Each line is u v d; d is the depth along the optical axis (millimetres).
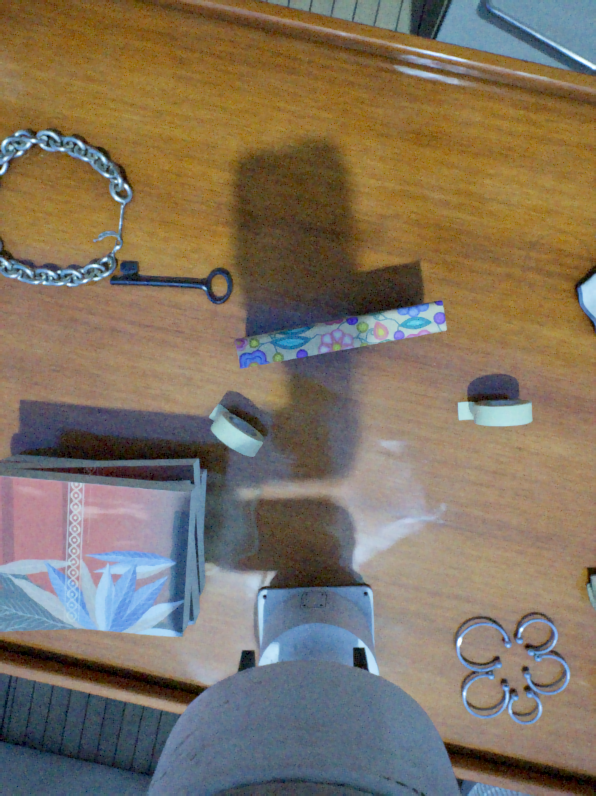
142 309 541
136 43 510
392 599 571
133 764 1426
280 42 506
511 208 518
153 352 546
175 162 523
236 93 513
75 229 534
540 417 542
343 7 1182
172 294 538
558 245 521
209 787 85
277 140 517
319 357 542
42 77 517
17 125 523
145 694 571
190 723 124
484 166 514
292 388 546
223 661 585
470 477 552
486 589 566
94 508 457
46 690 1408
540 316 530
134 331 544
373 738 110
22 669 571
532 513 554
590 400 538
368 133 514
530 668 575
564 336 531
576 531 555
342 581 570
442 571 565
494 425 495
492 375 538
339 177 520
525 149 511
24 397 556
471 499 555
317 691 122
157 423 555
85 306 543
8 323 547
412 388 542
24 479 456
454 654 576
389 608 572
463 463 550
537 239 521
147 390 551
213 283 536
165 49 510
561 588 563
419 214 521
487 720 584
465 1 834
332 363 542
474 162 514
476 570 564
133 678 591
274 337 440
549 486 550
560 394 538
